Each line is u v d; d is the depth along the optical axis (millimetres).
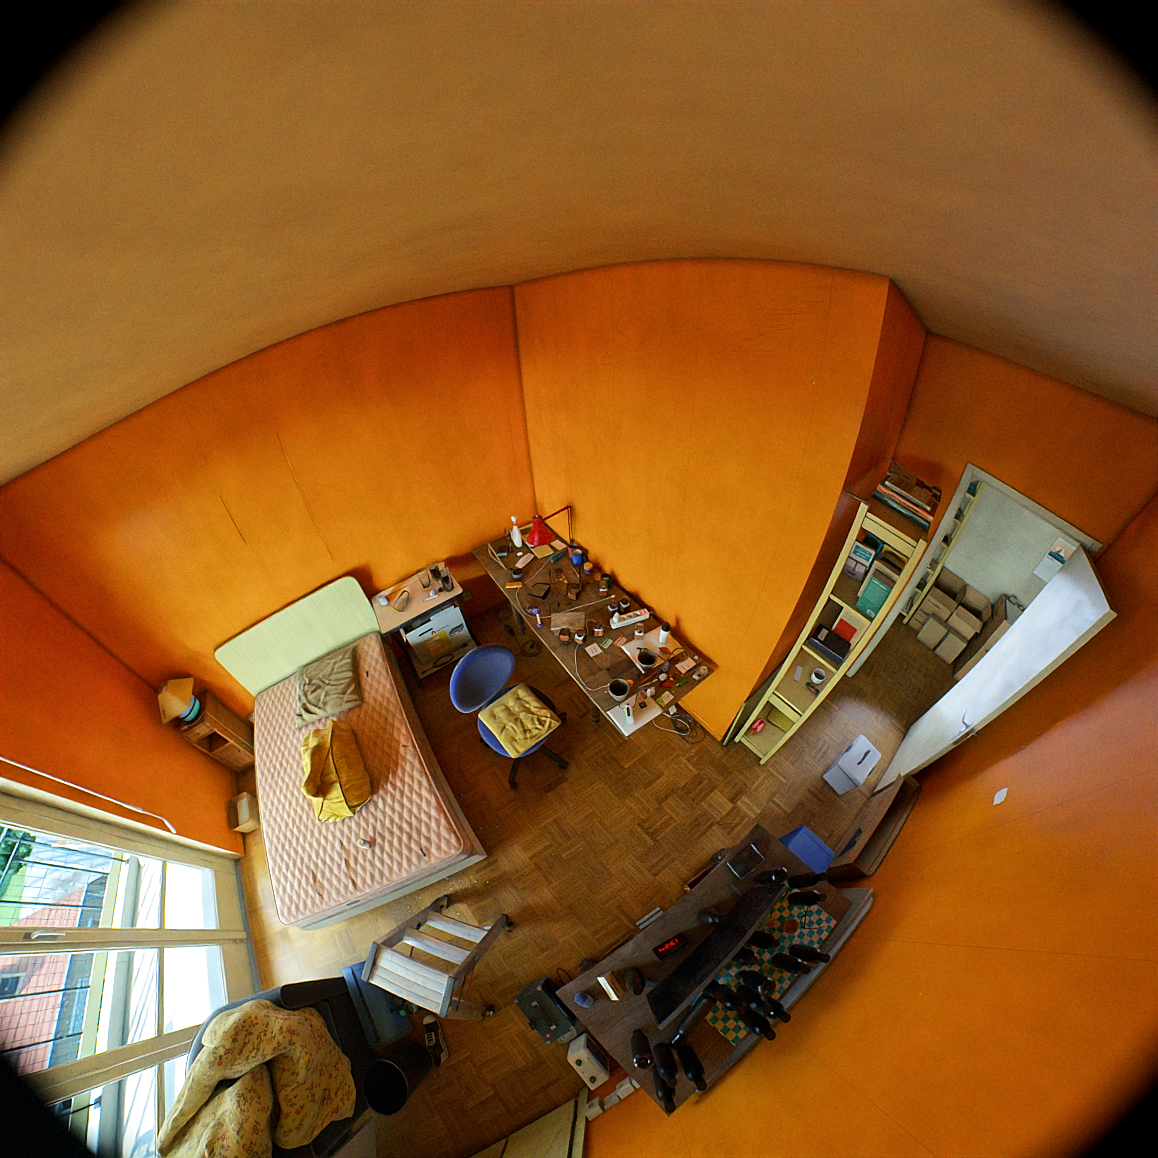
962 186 124
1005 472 1087
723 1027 659
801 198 287
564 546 2956
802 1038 511
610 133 195
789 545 1342
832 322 758
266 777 1591
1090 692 528
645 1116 474
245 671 1944
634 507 2084
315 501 1910
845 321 722
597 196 396
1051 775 527
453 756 2384
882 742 2176
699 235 630
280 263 335
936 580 2766
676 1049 615
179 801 1176
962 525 2142
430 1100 617
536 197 384
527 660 3035
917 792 1442
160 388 713
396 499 2323
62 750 566
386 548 2466
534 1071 804
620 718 1858
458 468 2516
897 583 1045
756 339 1008
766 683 2139
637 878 1744
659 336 1331
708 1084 512
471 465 2571
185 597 1439
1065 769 482
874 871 1173
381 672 2317
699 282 1028
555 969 1297
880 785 1859
